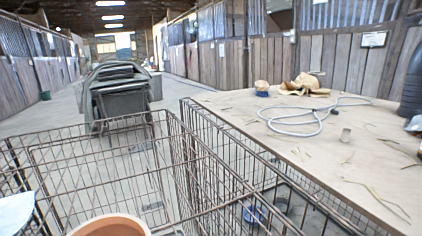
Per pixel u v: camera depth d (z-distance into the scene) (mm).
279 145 419
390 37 1591
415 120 429
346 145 395
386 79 1629
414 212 225
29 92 4564
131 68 2128
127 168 1768
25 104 4292
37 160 1923
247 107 698
